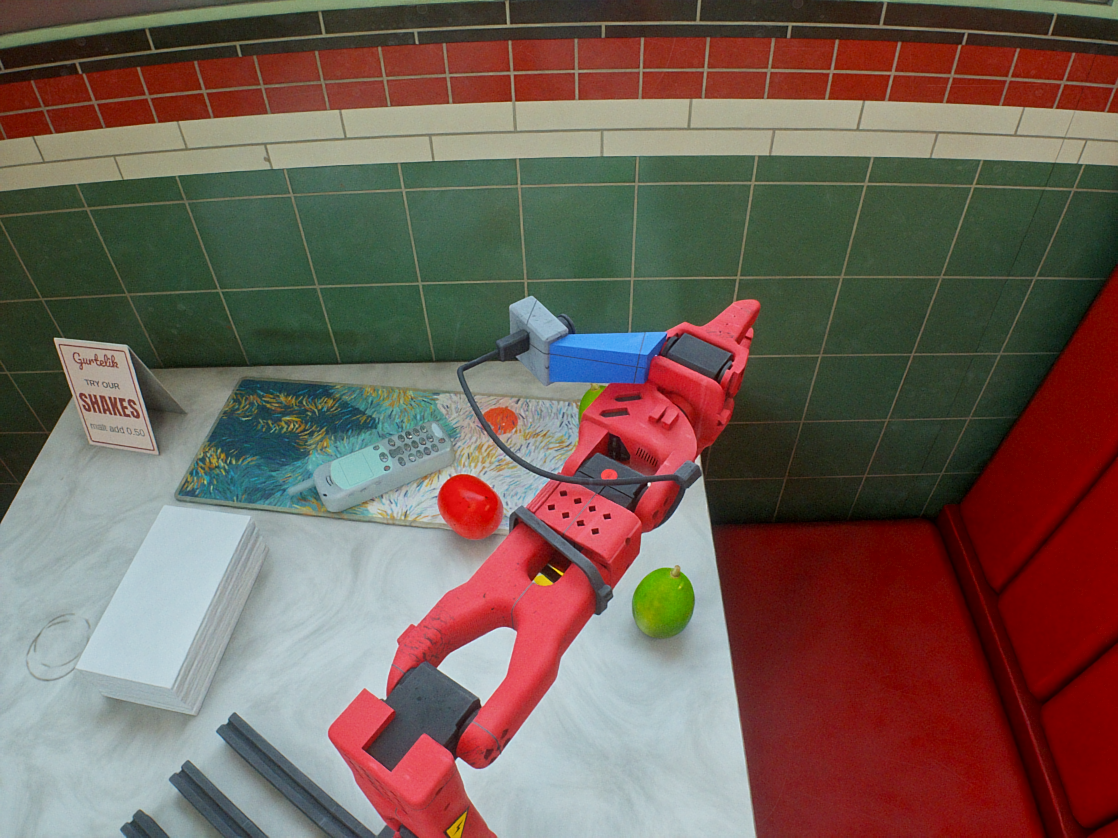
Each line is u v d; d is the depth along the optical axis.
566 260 0.763
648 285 0.785
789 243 0.748
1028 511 0.857
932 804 0.773
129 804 0.517
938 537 1.024
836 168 0.689
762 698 0.870
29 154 0.666
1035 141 0.662
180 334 0.828
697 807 0.518
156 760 0.542
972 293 0.789
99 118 0.645
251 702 0.577
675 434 0.395
